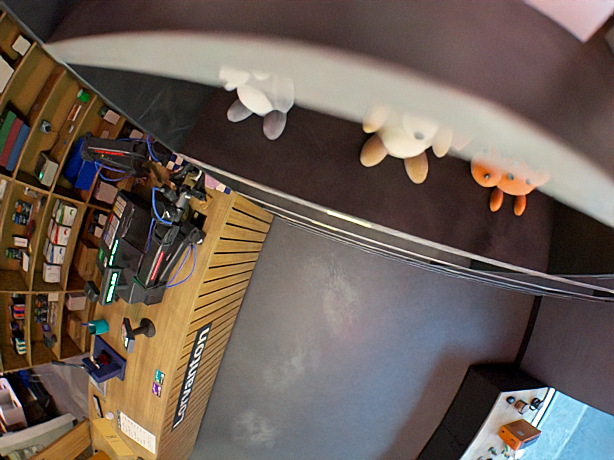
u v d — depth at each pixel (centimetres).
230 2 8.8
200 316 96.5
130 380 70.3
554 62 7.3
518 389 86.9
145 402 66.5
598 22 6.3
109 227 80.4
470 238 35.1
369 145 37.3
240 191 72.6
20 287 76.5
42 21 10.0
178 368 81.3
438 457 87.9
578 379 58.6
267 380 146.0
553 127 6.3
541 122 6.3
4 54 51.8
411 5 8.2
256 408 136.6
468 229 35.6
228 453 115.8
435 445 102.0
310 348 154.7
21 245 89.0
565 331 97.0
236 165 40.8
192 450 106.7
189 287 87.4
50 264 116.9
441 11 8.1
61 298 118.3
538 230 34.2
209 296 102.4
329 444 122.2
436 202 37.3
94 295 70.0
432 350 147.8
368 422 129.2
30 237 95.6
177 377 80.6
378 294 165.9
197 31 8.2
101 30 9.7
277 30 7.8
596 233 22.0
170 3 9.4
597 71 7.4
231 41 8.1
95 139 66.6
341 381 144.4
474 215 36.2
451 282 164.5
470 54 7.3
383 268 171.9
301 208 70.2
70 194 136.3
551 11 8.3
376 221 36.9
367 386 141.7
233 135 42.6
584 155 5.9
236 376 146.9
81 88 134.1
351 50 7.4
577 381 58.3
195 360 98.1
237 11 8.5
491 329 147.5
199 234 89.4
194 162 47.8
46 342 93.7
